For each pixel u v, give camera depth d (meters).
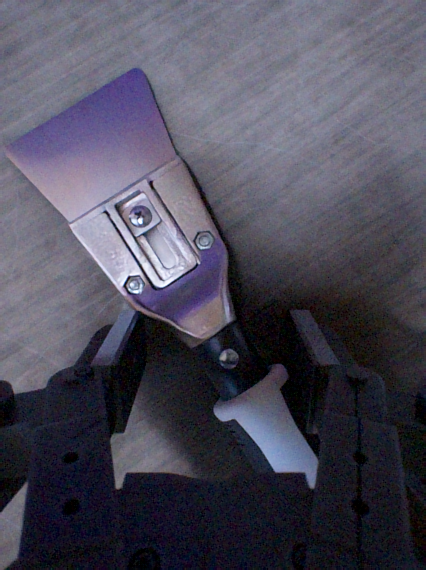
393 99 0.145
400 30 0.148
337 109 0.145
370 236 0.140
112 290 0.141
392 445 0.059
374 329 0.137
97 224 0.132
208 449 0.134
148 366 0.137
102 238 0.132
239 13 0.150
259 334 0.138
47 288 0.141
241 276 0.140
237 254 0.141
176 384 0.137
